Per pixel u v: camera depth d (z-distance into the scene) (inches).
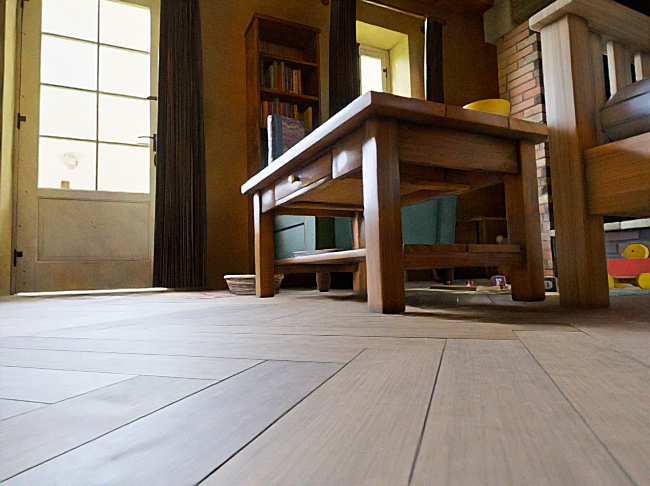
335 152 38.88
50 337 23.21
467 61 151.97
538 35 118.50
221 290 94.80
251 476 6.47
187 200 100.45
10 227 95.92
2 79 89.75
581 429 7.97
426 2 144.57
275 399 10.43
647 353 14.61
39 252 99.09
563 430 7.94
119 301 59.43
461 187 45.60
